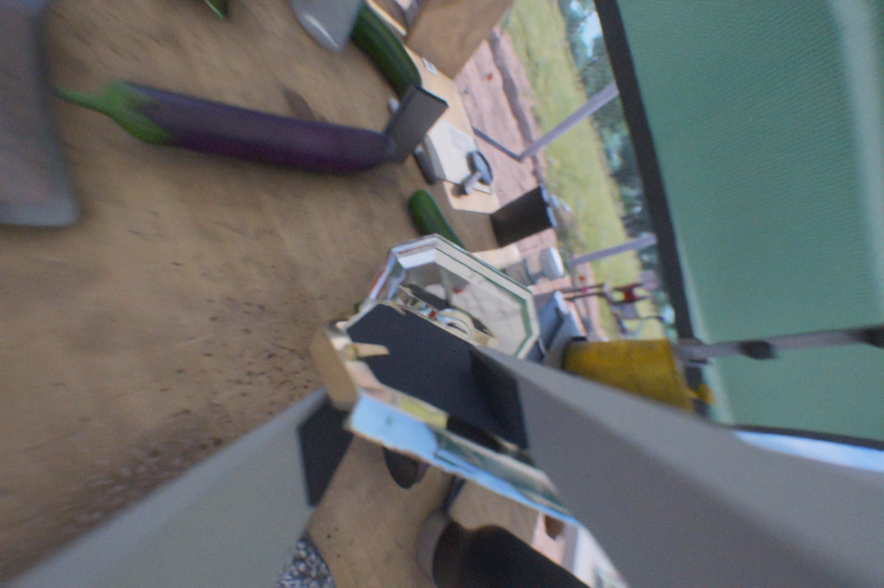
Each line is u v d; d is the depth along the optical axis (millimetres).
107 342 122
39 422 105
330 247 223
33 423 104
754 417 445
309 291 200
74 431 110
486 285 122
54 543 101
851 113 281
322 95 256
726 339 433
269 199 194
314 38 264
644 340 306
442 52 441
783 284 371
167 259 144
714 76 338
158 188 148
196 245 155
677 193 403
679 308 463
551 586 144
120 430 119
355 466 195
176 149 159
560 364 336
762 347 292
